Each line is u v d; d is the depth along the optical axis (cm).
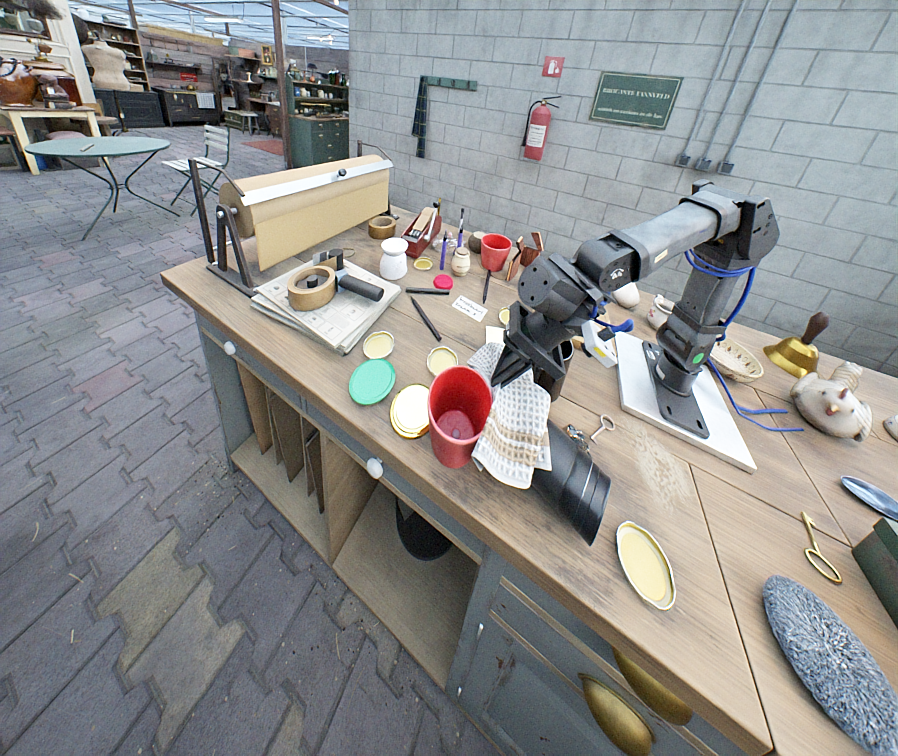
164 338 142.2
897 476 46.8
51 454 96.8
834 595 33.4
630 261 36.5
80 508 86.4
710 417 50.4
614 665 36.4
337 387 48.5
